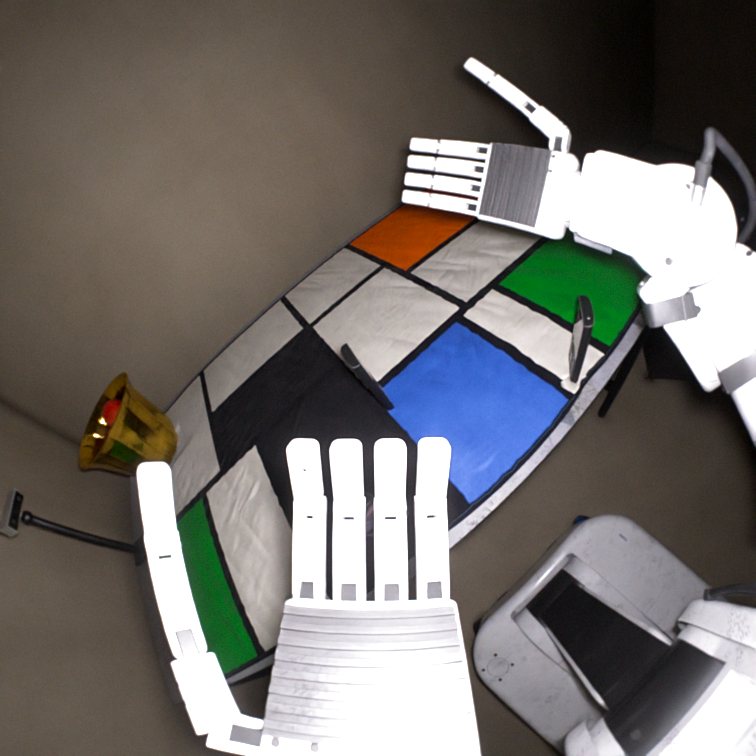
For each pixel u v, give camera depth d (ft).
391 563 0.405
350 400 1.624
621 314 1.223
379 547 0.416
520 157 0.651
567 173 0.594
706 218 0.323
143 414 1.765
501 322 1.498
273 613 1.136
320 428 1.605
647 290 0.518
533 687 1.274
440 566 0.402
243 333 2.490
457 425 1.312
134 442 1.652
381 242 2.368
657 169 0.359
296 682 0.240
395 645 0.288
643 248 0.449
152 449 1.793
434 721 0.198
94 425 1.802
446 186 0.857
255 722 0.198
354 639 0.299
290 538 1.325
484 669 1.489
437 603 0.350
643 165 0.377
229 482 1.665
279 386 1.918
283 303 2.462
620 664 0.609
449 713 0.202
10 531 0.770
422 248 2.103
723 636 0.303
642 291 0.525
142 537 1.686
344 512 0.446
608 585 1.338
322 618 0.325
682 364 2.482
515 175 0.685
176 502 1.769
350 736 0.181
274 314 2.428
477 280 1.720
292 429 1.681
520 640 1.525
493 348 1.438
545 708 1.138
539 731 1.044
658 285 0.493
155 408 1.950
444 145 0.799
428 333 1.653
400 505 0.448
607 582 1.350
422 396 1.461
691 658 0.362
